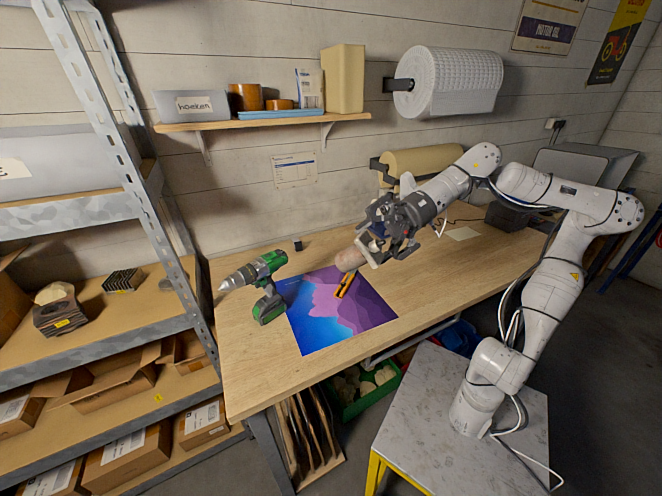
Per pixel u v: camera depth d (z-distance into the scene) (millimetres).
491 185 582
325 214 1318
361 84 890
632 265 2279
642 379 1551
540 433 707
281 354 723
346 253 501
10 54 642
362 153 1245
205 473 1199
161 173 854
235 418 596
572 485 1143
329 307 876
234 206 1083
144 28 725
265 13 830
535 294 561
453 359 905
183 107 699
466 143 1543
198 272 1012
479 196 1869
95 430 871
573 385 1526
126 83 755
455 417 708
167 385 1002
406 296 918
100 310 807
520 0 1241
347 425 1362
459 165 533
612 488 1133
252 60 873
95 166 560
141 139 832
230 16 795
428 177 1258
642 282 2314
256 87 820
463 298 905
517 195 568
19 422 845
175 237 1034
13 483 798
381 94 1145
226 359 712
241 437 1262
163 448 1124
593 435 1306
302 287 968
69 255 899
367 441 1298
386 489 1141
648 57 1953
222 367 691
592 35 1598
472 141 1559
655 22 1838
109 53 712
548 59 1521
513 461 655
